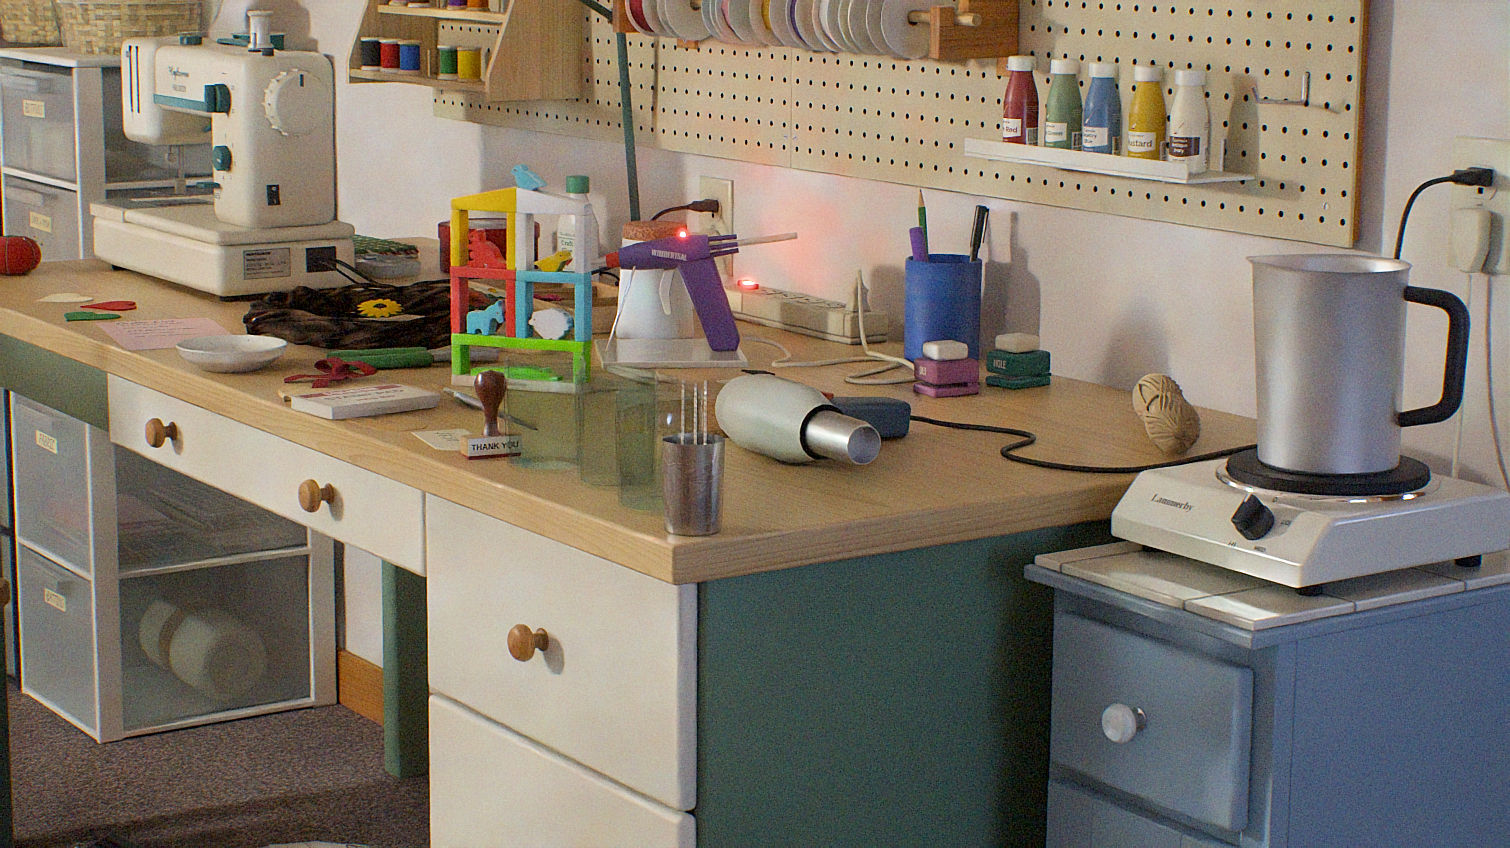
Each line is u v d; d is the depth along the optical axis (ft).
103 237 11.594
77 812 12.505
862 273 10.247
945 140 9.643
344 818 12.455
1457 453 7.841
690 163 11.123
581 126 11.638
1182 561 7.237
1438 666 7.030
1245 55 8.410
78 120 12.957
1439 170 7.930
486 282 10.758
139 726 13.657
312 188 10.840
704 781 7.088
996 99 9.395
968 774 7.578
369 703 13.931
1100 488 7.555
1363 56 8.096
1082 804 7.253
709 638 7.016
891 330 10.135
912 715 7.433
